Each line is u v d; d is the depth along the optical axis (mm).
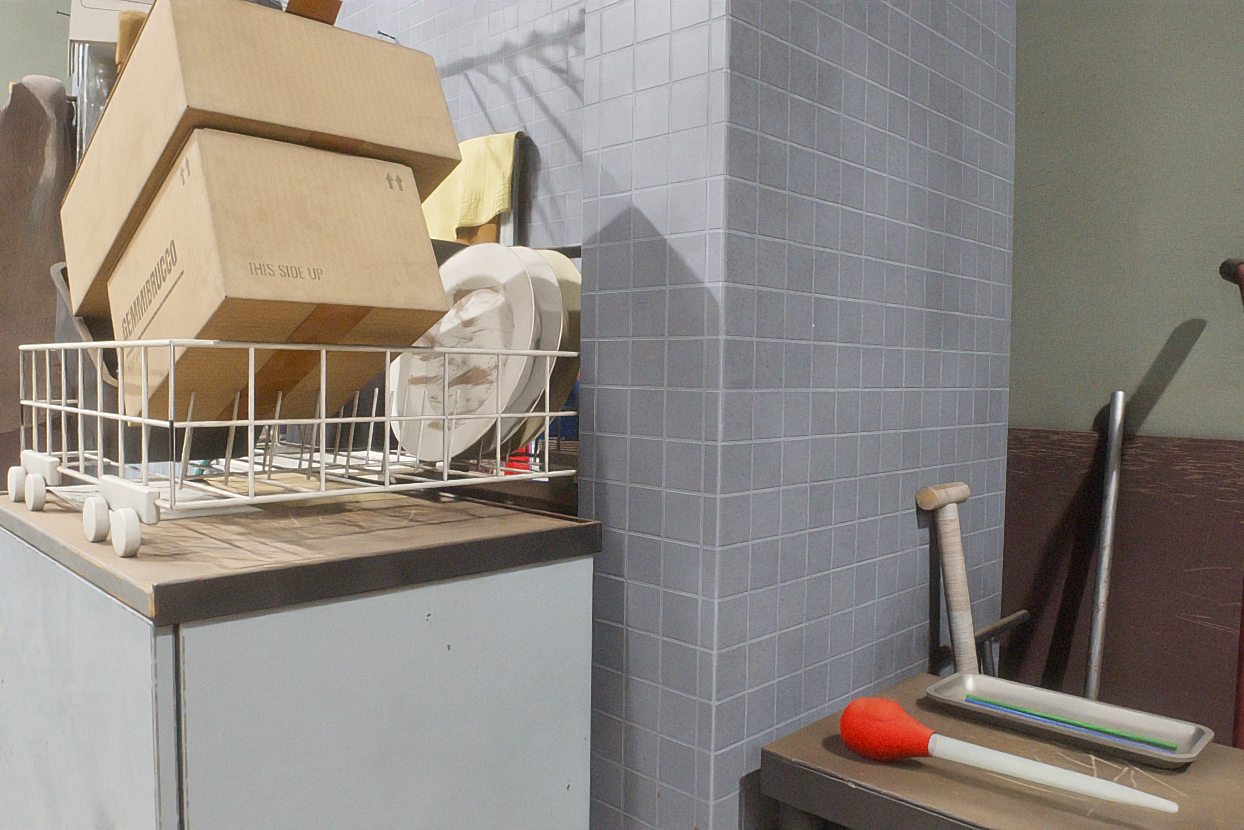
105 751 704
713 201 833
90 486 1075
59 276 984
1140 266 1342
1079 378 1407
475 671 810
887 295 1033
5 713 965
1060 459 1416
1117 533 1358
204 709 642
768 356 879
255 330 739
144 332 800
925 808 729
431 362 1108
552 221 1687
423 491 1113
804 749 837
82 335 906
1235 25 1245
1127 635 1349
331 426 1130
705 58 837
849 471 990
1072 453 1403
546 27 1691
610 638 936
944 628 1170
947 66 1119
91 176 878
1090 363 1395
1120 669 1356
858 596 1014
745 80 839
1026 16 1450
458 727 799
